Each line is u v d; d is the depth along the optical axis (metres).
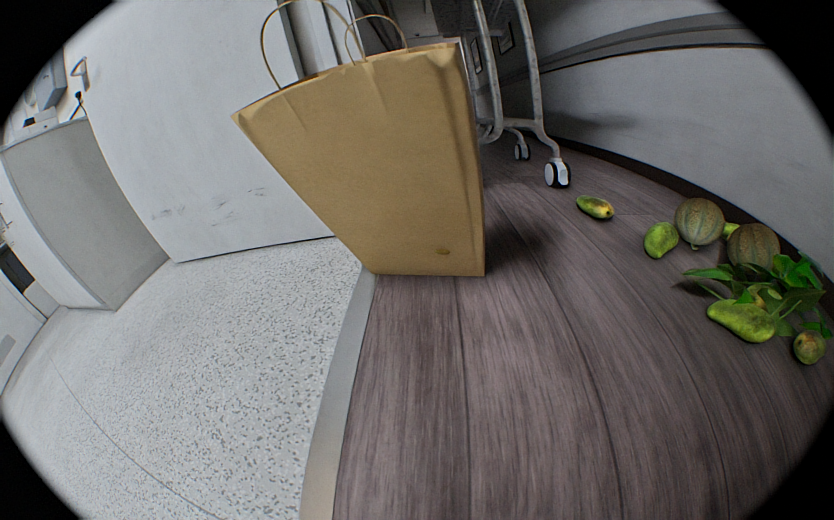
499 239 0.509
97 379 0.278
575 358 0.260
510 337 0.309
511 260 0.444
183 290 0.562
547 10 0.650
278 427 0.234
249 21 0.189
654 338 0.246
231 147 0.430
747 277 0.255
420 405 0.250
